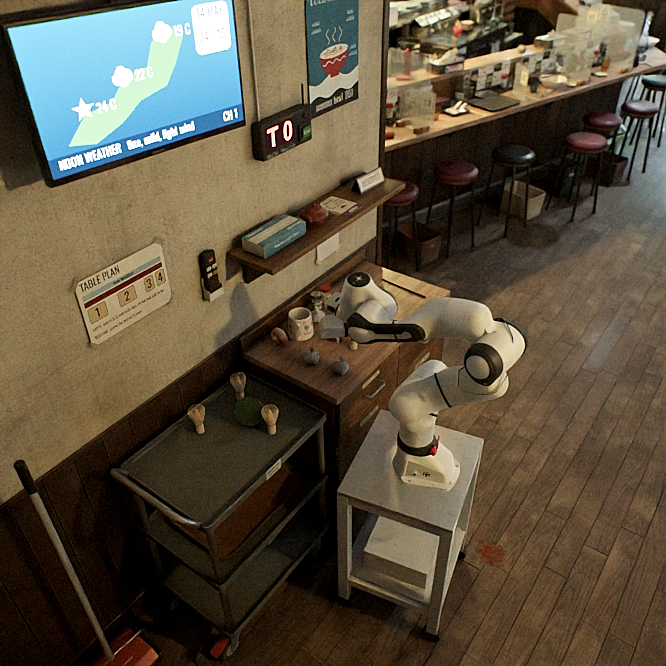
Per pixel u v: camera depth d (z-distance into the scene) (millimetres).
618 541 2659
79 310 1708
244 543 2100
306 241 2157
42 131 1313
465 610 2424
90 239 1657
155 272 1878
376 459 2130
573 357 3639
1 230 1451
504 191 5041
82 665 2255
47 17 1232
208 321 2164
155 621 2406
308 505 2658
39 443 1757
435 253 4506
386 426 2253
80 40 1293
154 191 1774
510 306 4060
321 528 2522
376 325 1771
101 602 2227
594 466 2987
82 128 1372
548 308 4037
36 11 1344
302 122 2127
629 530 2701
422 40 6146
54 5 1370
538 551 2626
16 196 1452
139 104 1444
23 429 1696
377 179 2517
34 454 1756
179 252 1937
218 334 2234
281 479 2332
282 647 2320
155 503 1779
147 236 1811
